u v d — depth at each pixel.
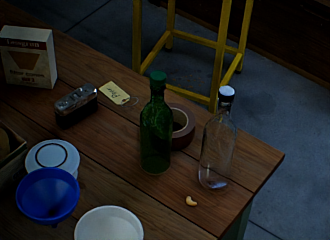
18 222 1.263
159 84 1.192
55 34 1.667
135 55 2.436
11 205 1.288
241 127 2.600
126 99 1.533
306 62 2.786
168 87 2.517
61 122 1.423
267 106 2.700
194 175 1.407
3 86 1.515
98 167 1.387
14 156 1.275
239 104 2.687
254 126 2.613
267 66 2.872
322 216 2.351
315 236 2.287
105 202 1.328
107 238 1.169
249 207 1.623
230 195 1.382
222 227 1.324
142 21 2.983
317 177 2.474
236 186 1.401
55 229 1.266
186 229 1.310
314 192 2.423
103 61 1.616
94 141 1.435
